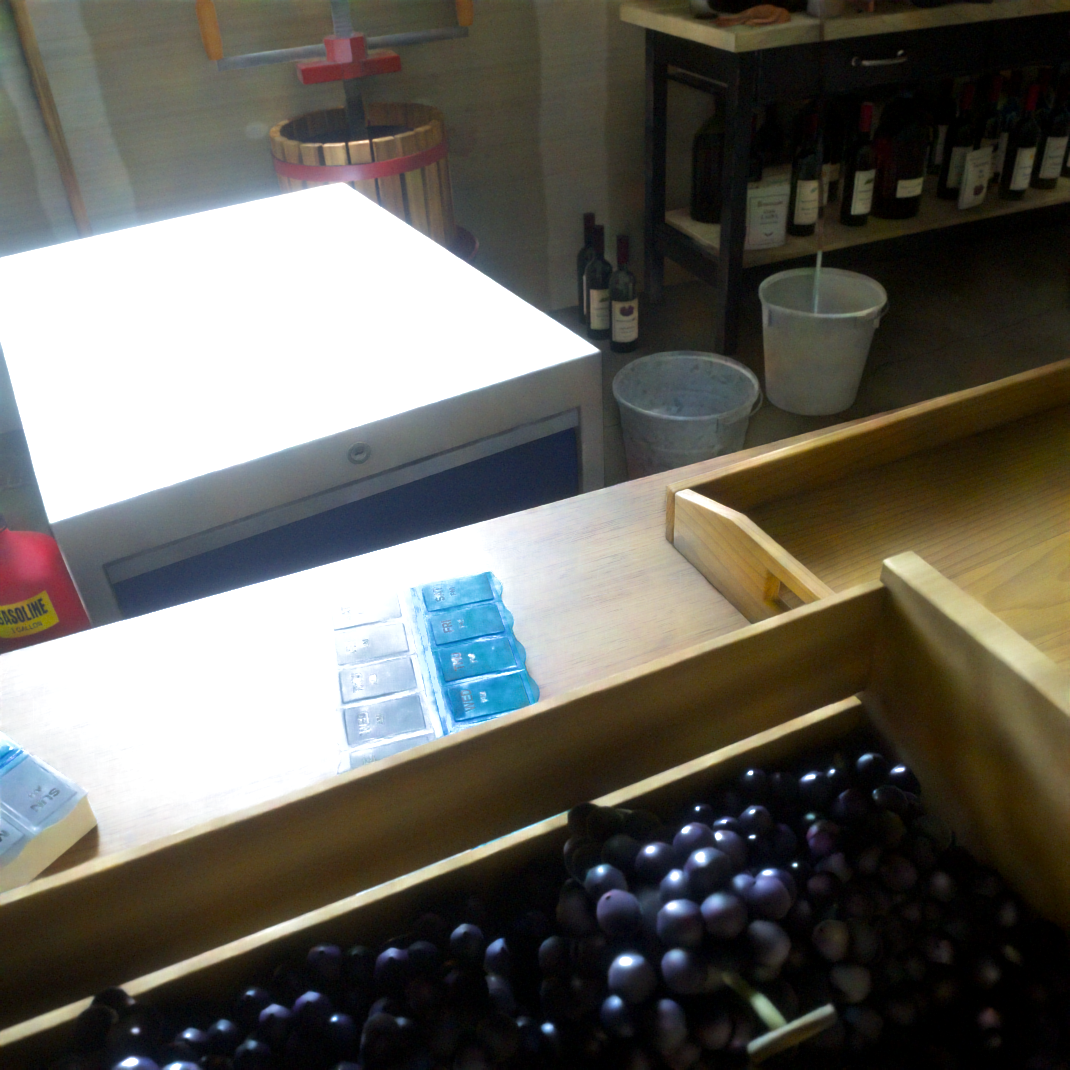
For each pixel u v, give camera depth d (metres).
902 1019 0.338
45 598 1.652
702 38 2.131
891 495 0.691
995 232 2.661
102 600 0.795
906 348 2.515
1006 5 2.213
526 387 0.901
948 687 0.392
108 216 2.260
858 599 0.408
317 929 0.378
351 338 0.980
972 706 0.381
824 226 2.574
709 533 0.618
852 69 2.220
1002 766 0.375
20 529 2.075
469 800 0.374
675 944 0.298
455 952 0.373
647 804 0.424
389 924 0.395
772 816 0.423
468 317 1.004
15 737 0.561
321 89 2.287
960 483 0.698
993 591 0.601
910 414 0.710
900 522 0.664
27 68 2.044
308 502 0.851
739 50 2.036
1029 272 2.875
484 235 2.634
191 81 2.176
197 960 0.366
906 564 0.406
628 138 2.638
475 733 0.358
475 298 1.043
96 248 1.258
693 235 2.587
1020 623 0.577
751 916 0.318
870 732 0.453
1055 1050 0.319
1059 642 0.562
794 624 0.399
